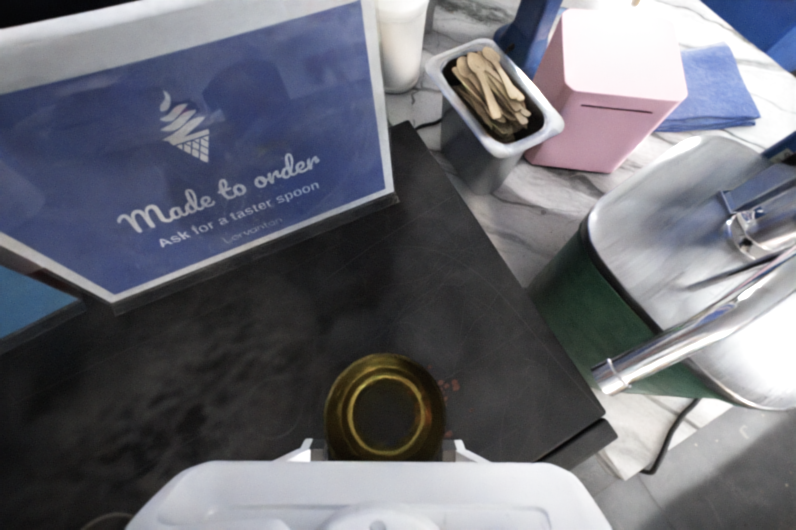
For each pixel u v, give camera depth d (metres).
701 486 1.248
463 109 0.444
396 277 0.351
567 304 0.393
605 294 0.325
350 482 0.177
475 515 0.159
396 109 0.632
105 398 0.306
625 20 0.500
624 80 0.461
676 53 0.480
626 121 0.488
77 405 0.303
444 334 0.333
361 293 0.344
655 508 1.220
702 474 1.261
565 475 0.187
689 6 0.747
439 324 0.336
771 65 0.693
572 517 0.155
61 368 0.313
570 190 0.584
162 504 0.150
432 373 0.320
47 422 0.298
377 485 0.175
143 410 0.303
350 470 0.187
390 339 0.330
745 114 0.627
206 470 0.184
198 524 0.134
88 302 0.334
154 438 0.296
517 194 0.578
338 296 0.342
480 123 0.477
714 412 0.470
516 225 0.558
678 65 0.472
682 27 0.725
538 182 0.587
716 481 1.255
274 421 0.303
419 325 0.335
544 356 0.328
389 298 0.343
